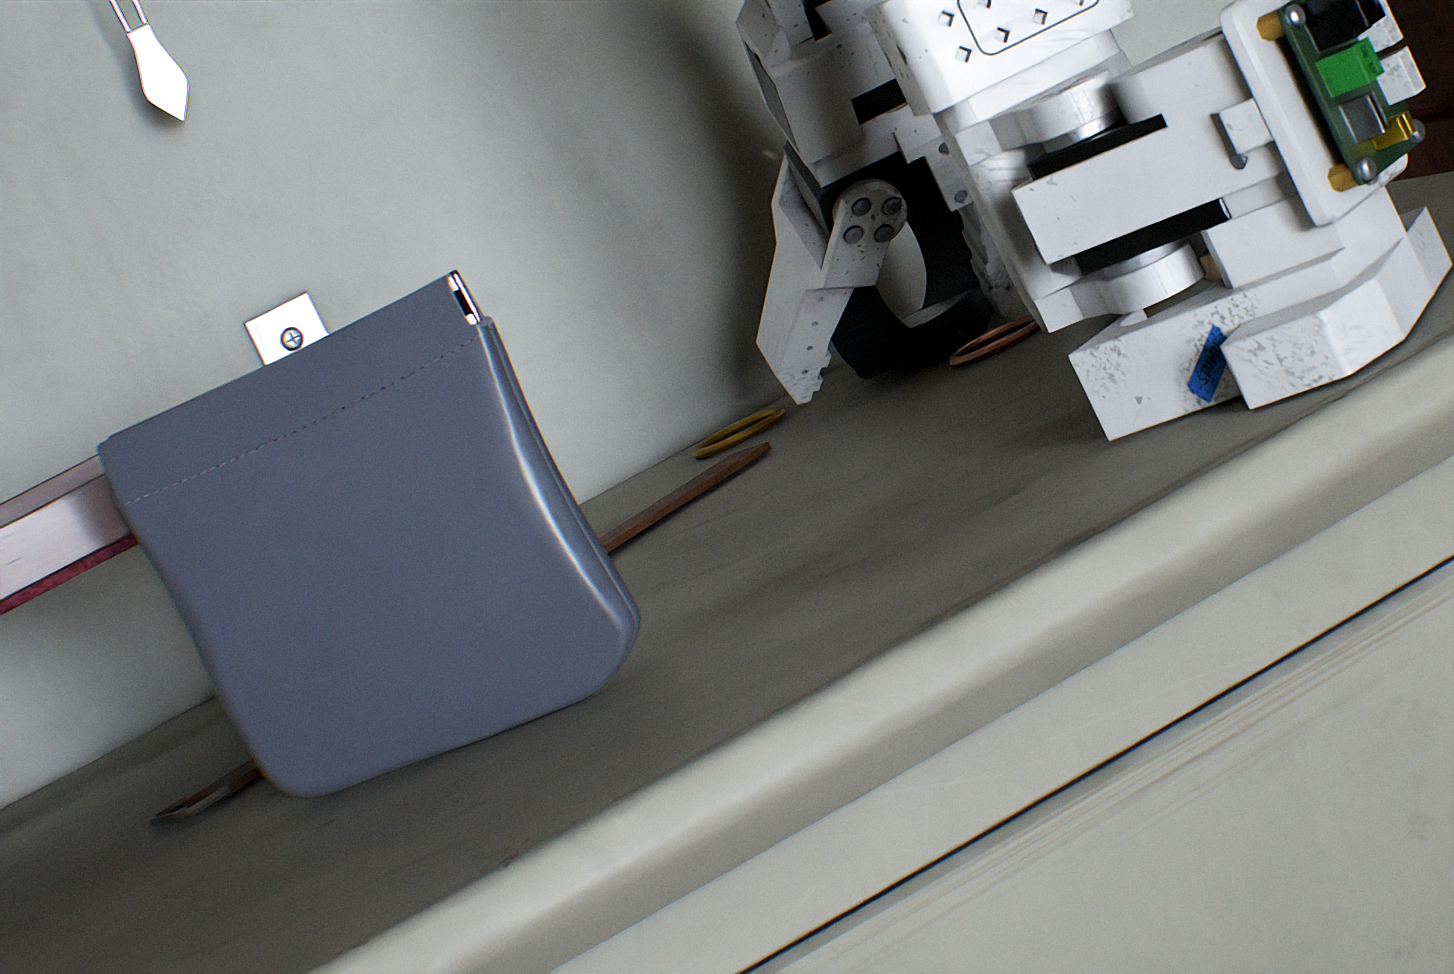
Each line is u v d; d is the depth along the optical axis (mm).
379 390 757
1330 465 692
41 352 1095
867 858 670
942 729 667
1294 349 718
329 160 1132
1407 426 699
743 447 1069
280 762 786
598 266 1162
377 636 768
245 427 769
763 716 660
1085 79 772
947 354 1057
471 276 1146
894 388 1038
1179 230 755
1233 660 699
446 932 627
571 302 1158
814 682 669
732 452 1070
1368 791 709
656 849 640
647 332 1166
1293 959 701
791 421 1076
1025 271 800
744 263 1179
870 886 670
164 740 1032
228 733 981
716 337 1175
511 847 648
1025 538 712
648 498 1056
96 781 1013
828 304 1022
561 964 644
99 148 1105
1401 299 734
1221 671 698
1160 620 688
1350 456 694
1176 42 1239
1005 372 961
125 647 1100
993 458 829
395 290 1137
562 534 751
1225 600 699
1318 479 691
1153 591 680
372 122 1137
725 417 1174
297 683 777
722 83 1180
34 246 1096
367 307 1134
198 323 1114
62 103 1102
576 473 1155
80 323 1100
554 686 764
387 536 762
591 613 754
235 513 773
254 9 1126
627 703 739
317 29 1133
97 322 1102
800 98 964
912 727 661
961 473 826
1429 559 716
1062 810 686
